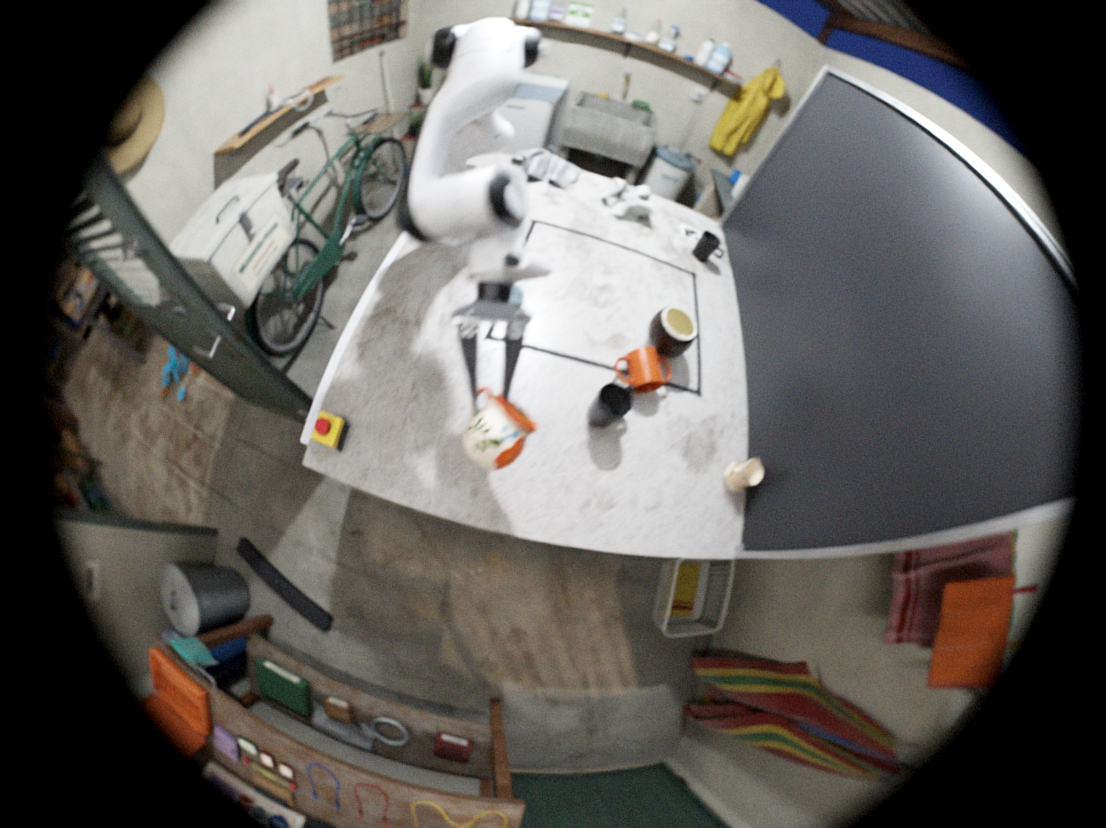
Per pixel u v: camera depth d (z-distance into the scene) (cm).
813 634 79.3
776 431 76.6
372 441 68.3
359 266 181.5
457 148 62.5
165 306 31.4
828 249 62.0
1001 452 13.4
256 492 118.6
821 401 61.7
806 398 67.4
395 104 165.5
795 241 76.7
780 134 76.2
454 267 89.9
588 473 76.4
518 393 80.1
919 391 33.3
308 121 93.4
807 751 36.1
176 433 107.0
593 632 134.1
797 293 75.7
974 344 20.4
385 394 72.9
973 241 17.4
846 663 55.2
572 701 115.5
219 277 61.8
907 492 31.7
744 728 66.8
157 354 114.4
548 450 76.5
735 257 114.3
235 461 119.6
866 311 49.1
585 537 70.7
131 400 92.6
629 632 136.6
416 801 29.0
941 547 32.9
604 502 74.6
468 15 114.7
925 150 21.7
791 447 69.1
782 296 82.9
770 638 100.9
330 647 99.5
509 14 116.6
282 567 108.9
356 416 69.4
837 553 42.6
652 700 120.1
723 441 87.0
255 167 80.2
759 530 71.1
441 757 72.7
